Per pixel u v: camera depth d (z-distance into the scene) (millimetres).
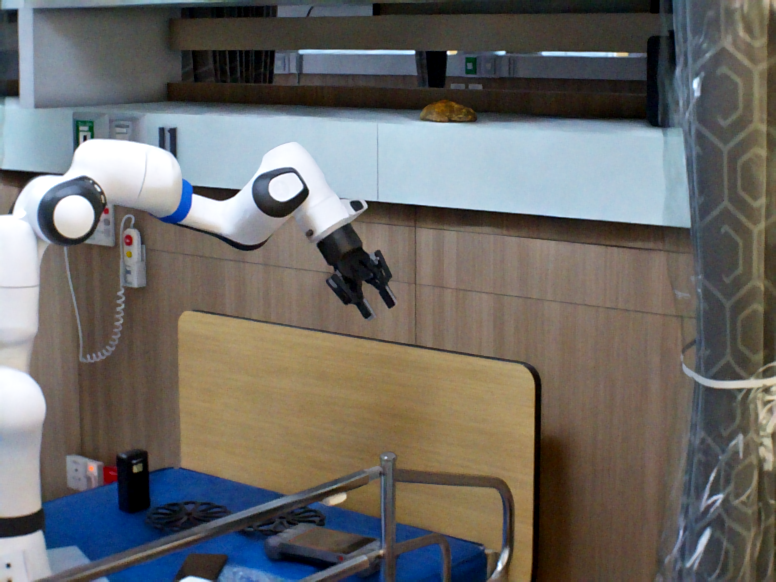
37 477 2511
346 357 3125
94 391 3833
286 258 3375
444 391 2974
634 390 2850
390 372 3056
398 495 3068
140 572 2668
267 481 3296
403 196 3104
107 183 2517
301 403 3214
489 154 2963
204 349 3386
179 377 3445
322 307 3320
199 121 3453
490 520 2928
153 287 3657
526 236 2974
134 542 2831
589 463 2925
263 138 3333
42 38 3837
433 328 3135
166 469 3357
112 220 3719
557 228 2928
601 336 2886
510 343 3018
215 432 3386
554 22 3411
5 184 3993
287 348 3227
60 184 2451
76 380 3875
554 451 2974
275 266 3398
